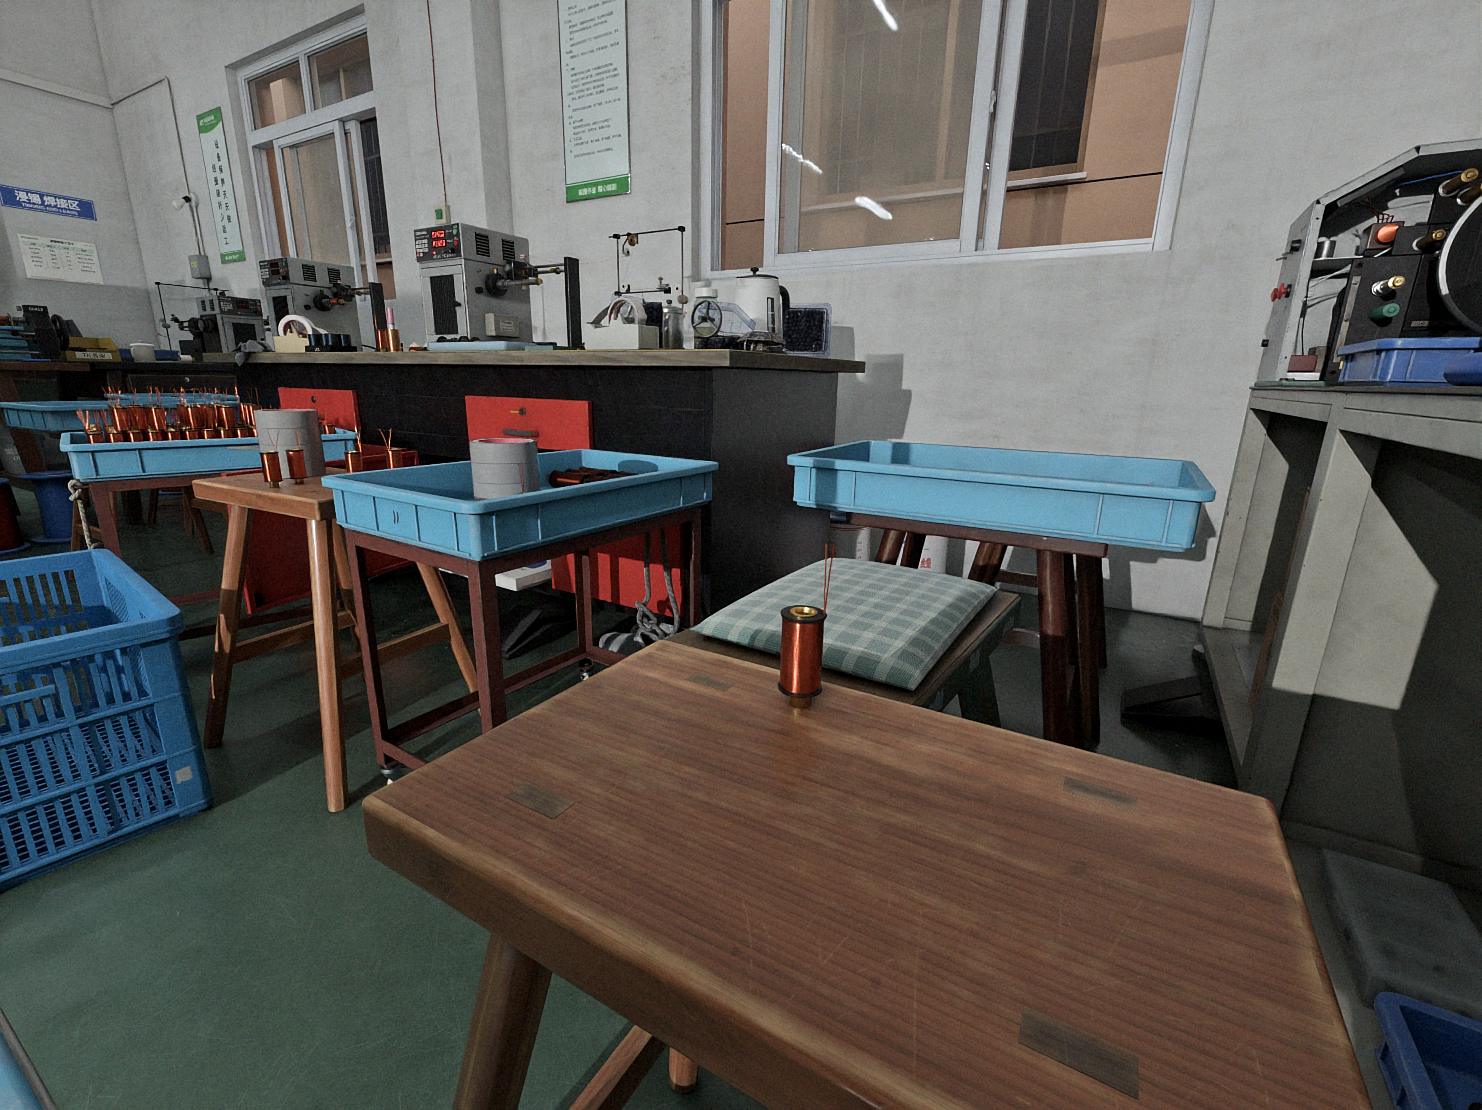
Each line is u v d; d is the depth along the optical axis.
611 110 2.737
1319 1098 0.187
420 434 1.872
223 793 1.141
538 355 1.507
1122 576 2.146
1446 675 0.823
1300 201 1.741
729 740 0.366
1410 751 0.856
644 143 2.699
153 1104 0.657
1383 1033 0.602
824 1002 0.213
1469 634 0.804
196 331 3.371
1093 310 2.029
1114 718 1.455
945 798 0.318
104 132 4.911
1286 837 0.941
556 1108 0.660
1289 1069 0.195
